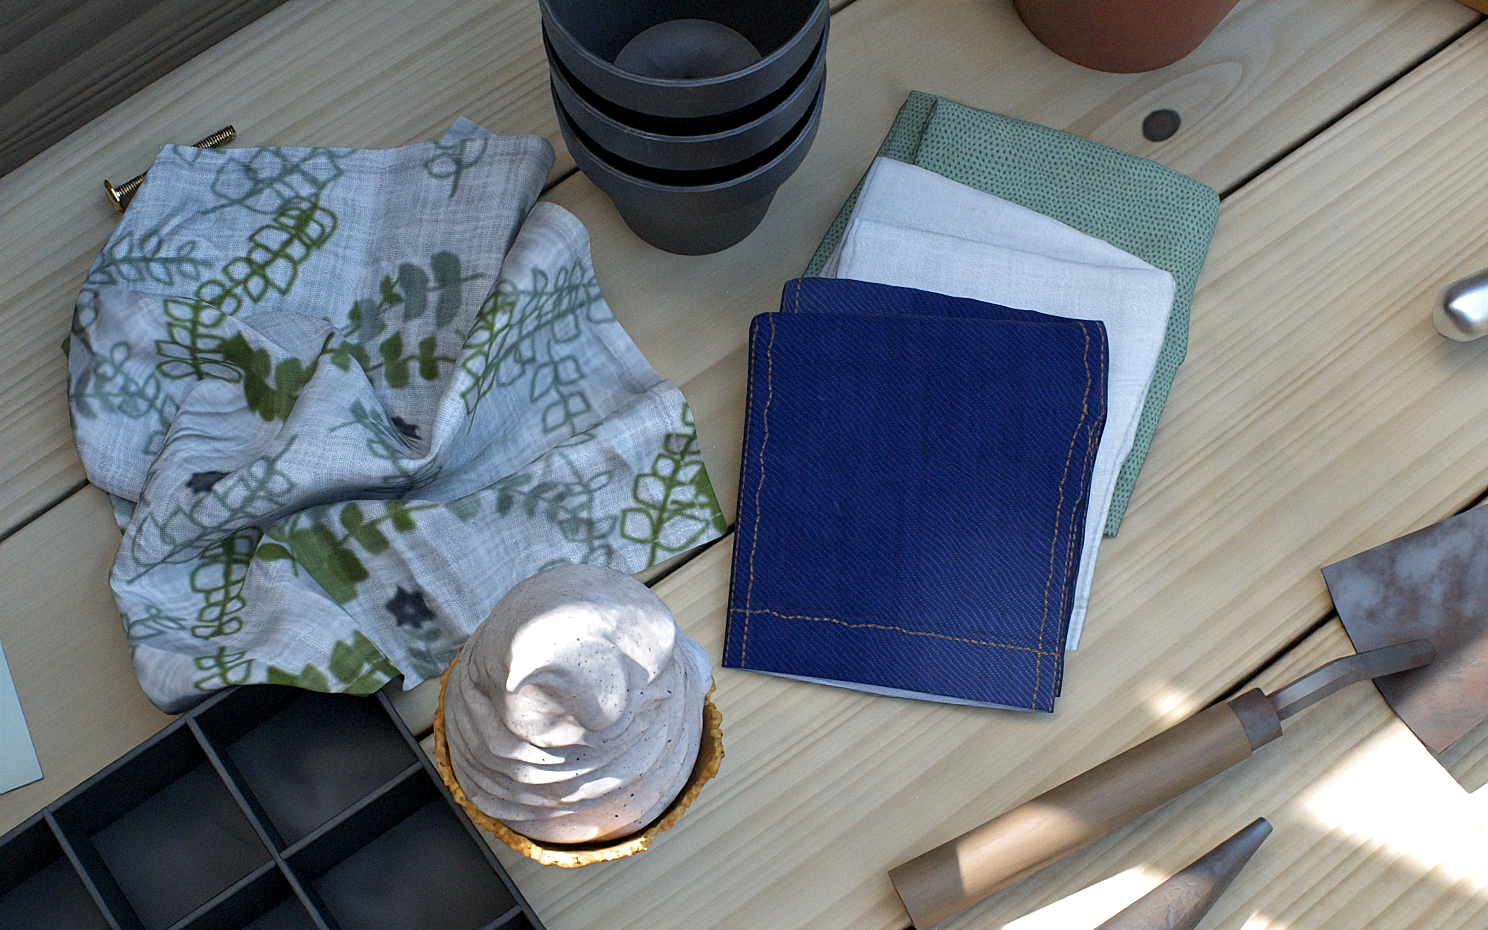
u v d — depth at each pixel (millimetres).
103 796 671
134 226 754
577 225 729
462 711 590
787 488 725
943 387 725
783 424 730
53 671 720
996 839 673
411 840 695
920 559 716
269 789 701
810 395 730
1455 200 779
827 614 715
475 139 766
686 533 731
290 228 765
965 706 714
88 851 675
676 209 702
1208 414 750
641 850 579
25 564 733
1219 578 729
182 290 748
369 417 701
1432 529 715
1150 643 721
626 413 706
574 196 780
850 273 747
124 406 732
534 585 571
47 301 768
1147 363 734
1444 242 773
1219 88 795
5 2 706
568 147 712
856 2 809
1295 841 697
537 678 538
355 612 710
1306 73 798
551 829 591
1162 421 749
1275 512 737
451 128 789
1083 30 762
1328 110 792
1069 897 691
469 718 586
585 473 703
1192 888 669
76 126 789
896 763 708
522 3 809
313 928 685
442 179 765
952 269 742
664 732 576
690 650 618
